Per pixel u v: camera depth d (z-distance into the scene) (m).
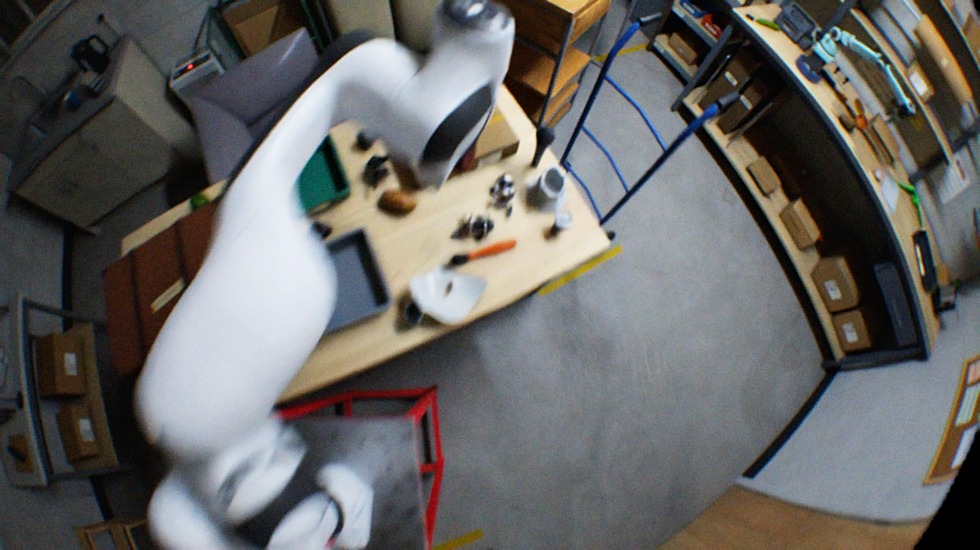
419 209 0.930
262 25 1.835
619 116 2.101
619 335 1.588
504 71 0.344
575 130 1.336
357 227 0.914
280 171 0.269
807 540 0.530
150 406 0.161
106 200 1.676
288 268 0.217
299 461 0.229
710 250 1.737
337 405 1.491
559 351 1.573
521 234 0.897
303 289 0.221
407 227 0.911
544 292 1.685
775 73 1.472
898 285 0.814
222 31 1.771
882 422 0.656
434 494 0.955
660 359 1.528
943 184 0.651
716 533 0.967
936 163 0.668
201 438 0.171
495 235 0.898
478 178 0.962
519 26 1.769
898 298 0.815
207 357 0.177
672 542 1.100
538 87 1.585
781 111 1.758
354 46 0.300
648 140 2.028
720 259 1.714
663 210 1.840
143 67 1.519
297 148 0.289
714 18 1.815
